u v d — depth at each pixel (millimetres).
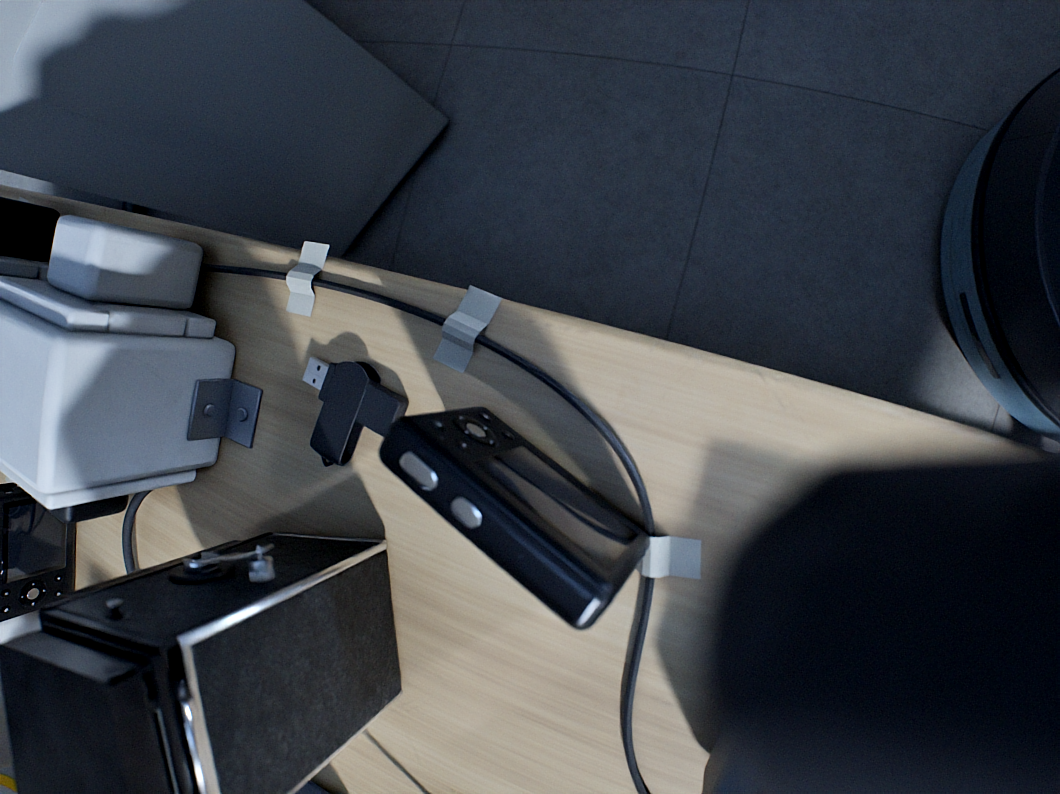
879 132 909
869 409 197
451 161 1173
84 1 501
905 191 899
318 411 274
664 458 222
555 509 191
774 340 980
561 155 1098
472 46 1155
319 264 271
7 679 144
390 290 259
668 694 222
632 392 225
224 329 294
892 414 194
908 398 906
